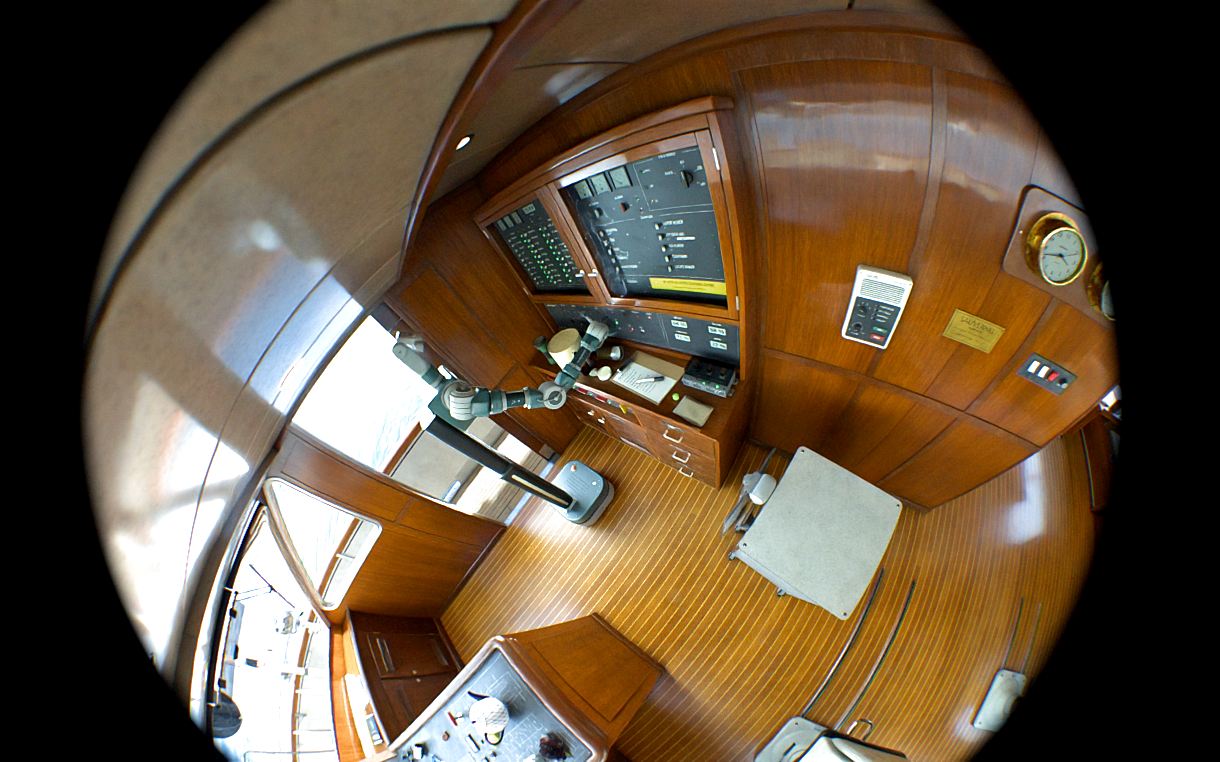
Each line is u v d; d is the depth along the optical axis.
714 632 1.056
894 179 0.239
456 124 0.134
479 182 1.054
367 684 0.622
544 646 0.792
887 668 0.426
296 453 0.777
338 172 0.089
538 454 2.176
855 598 0.410
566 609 1.454
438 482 2.350
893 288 0.409
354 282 0.382
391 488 1.230
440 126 0.135
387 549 1.256
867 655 0.549
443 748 0.382
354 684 0.625
